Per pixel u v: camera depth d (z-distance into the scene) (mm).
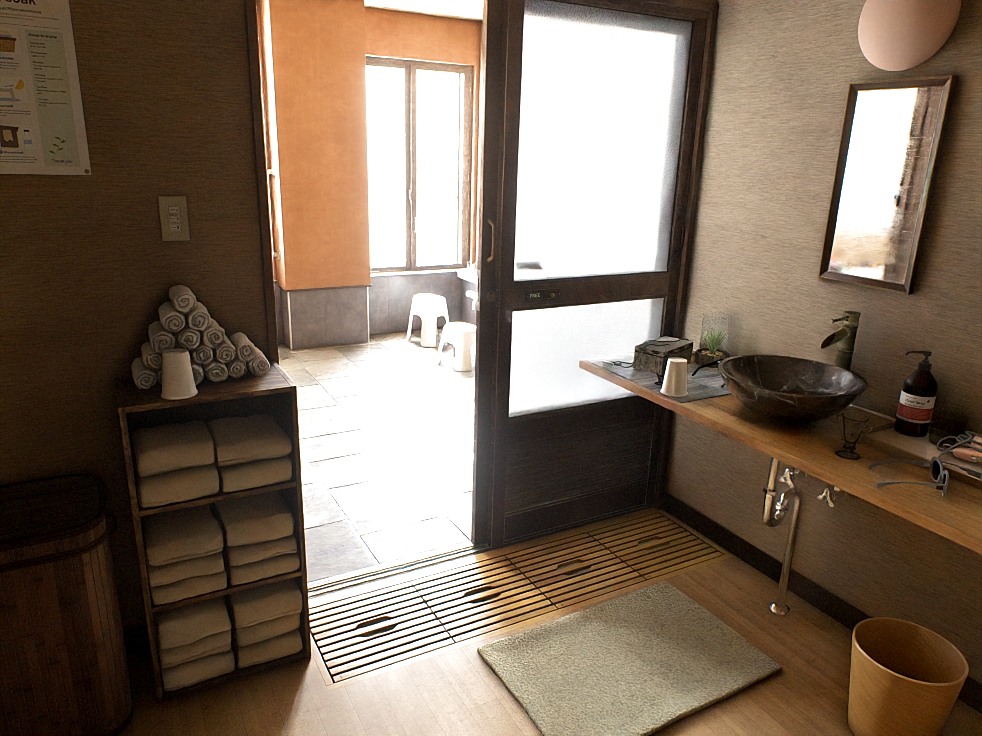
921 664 2008
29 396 1891
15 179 1748
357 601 2501
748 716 2036
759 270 2588
